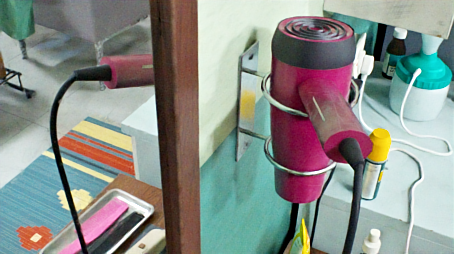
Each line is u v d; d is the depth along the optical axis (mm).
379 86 1205
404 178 941
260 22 544
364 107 1130
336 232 940
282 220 931
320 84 457
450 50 1236
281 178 562
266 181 751
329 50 464
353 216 332
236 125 567
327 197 906
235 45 502
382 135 822
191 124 352
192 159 371
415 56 1066
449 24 678
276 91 507
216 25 451
